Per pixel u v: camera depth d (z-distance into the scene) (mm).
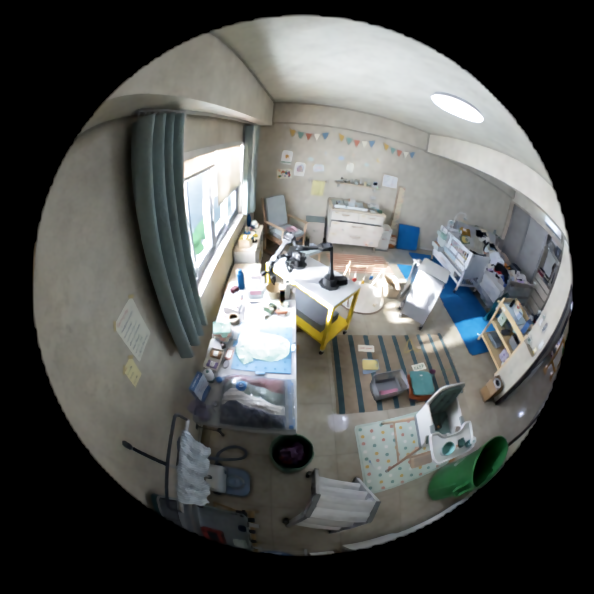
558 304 927
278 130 3605
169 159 798
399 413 1997
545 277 2871
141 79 214
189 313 1282
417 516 799
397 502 1088
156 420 958
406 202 4531
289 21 304
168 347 1297
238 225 3357
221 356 1591
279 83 1781
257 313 2032
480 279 3660
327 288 2255
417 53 413
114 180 601
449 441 1000
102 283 645
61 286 368
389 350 2715
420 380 2171
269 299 2202
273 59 973
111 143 469
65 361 338
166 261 1036
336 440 1776
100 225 585
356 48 639
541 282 3056
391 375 2408
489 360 2481
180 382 1428
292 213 4728
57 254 329
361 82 1420
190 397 1577
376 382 2327
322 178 4263
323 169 4142
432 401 1363
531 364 1318
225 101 999
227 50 612
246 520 671
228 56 682
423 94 1179
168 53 191
